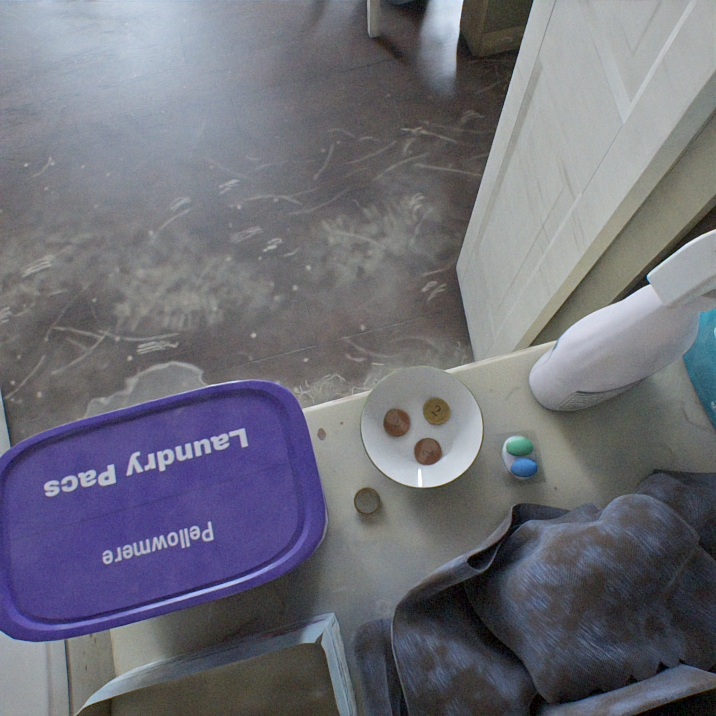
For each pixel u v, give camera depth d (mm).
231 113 1767
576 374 415
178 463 332
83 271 1595
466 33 1817
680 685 338
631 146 581
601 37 619
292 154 1711
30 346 1524
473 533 475
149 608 305
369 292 1554
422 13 1887
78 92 1811
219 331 1525
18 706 441
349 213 1639
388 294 1550
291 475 328
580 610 380
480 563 417
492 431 503
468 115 1743
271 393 343
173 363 1498
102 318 1546
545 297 888
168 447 335
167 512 323
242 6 1917
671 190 721
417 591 405
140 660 449
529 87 848
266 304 1549
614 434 499
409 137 1721
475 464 493
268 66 1826
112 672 539
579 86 680
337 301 1547
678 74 487
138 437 338
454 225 1617
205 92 1797
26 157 1731
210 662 365
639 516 396
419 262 1581
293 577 467
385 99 1771
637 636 377
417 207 1640
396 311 1533
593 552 388
